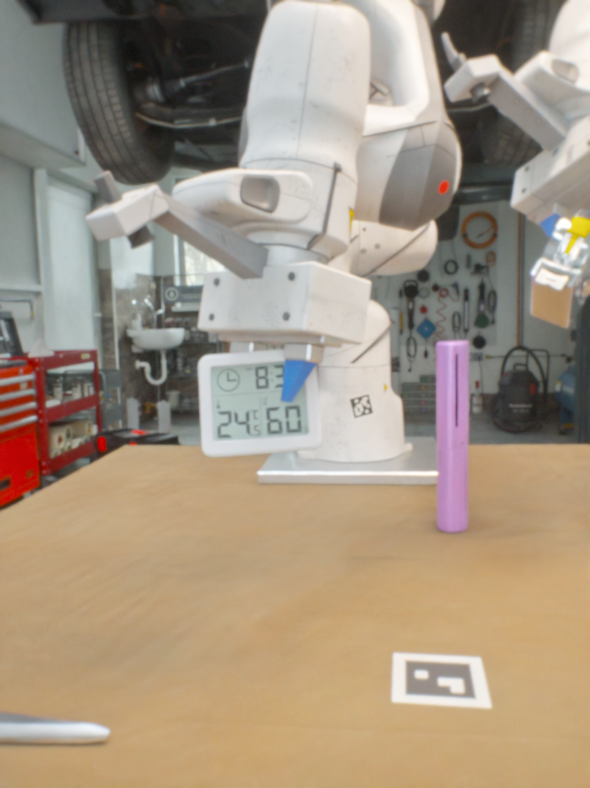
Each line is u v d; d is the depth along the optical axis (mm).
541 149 2230
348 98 468
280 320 450
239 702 417
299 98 458
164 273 7017
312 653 475
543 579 595
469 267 6613
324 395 1024
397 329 6658
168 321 6826
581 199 633
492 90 621
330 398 1016
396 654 471
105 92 2190
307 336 458
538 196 650
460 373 703
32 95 3870
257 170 465
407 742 375
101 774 354
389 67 648
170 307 7040
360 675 445
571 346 6484
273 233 469
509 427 5816
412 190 545
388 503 842
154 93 2428
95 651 485
